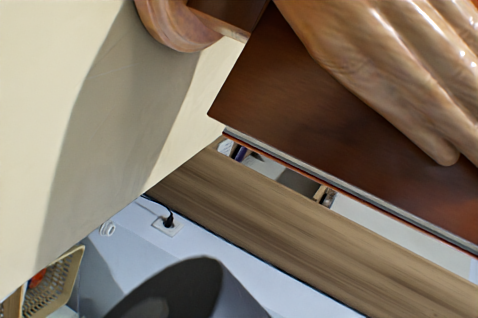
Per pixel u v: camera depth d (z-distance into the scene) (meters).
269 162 2.407
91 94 0.320
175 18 0.330
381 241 1.668
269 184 1.764
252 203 1.815
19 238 0.317
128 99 0.365
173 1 0.318
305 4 0.271
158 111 0.418
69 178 0.341
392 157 0.292
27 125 0.277
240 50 0.523
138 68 0.358
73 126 0.318
